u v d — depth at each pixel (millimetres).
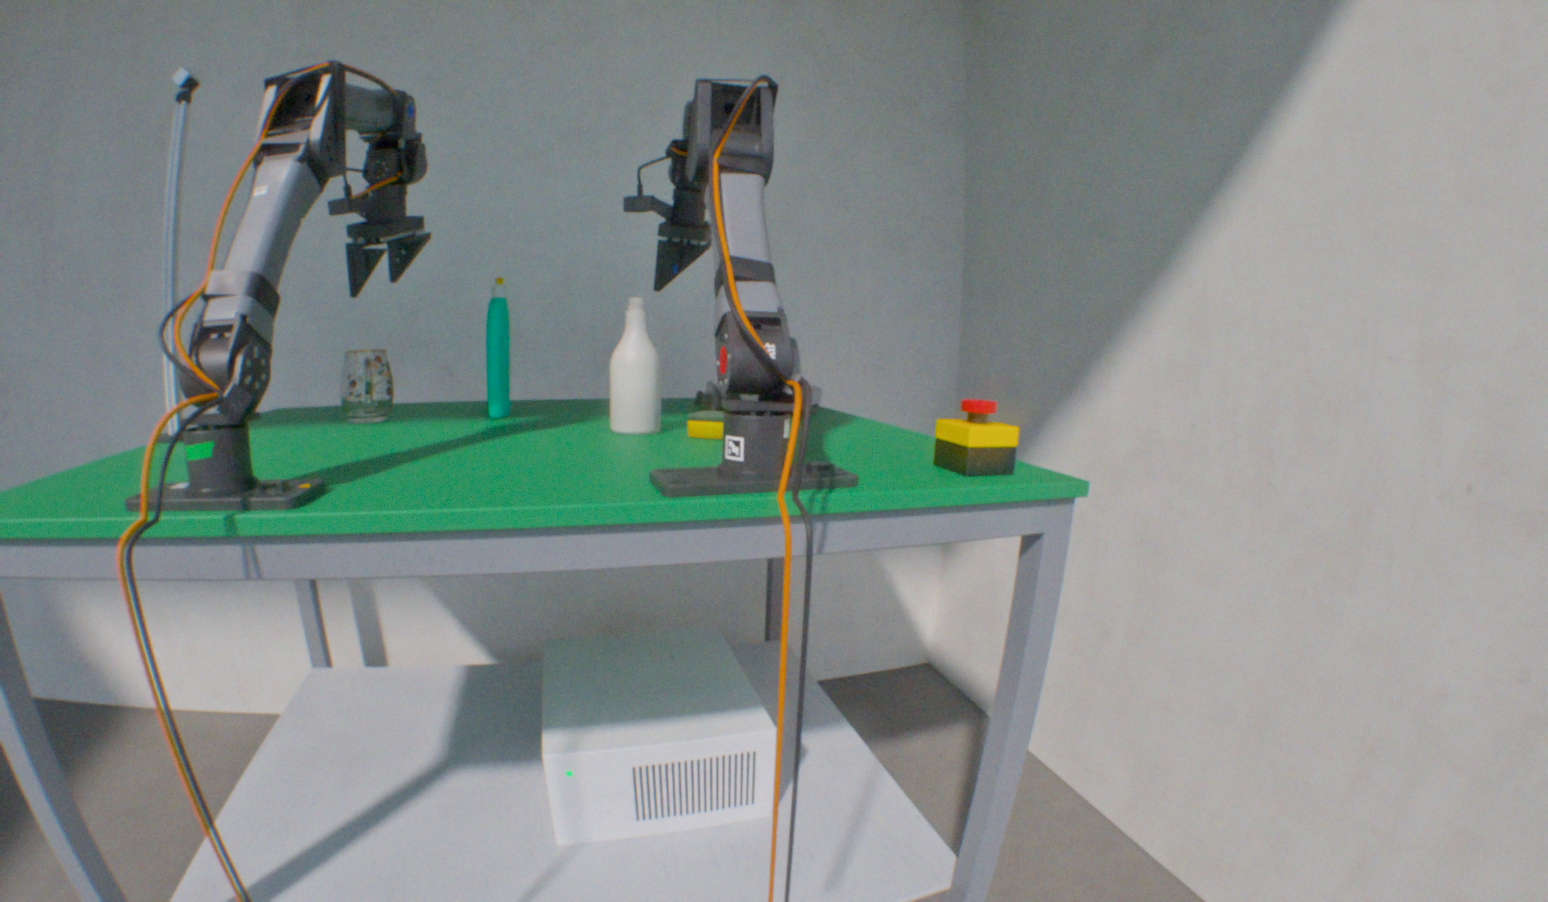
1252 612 910
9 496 384
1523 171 408
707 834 925
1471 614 533
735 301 548
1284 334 836
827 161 1569
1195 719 1011
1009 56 1426
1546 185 381
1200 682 1009
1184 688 1045
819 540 574
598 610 1632
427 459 655
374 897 692
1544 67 332
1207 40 865
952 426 676
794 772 495
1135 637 1179
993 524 634
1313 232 756
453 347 1393
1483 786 470
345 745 1025
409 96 699
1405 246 607
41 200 924
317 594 1289
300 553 434
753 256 594
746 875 839
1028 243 1465
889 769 1449
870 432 984
